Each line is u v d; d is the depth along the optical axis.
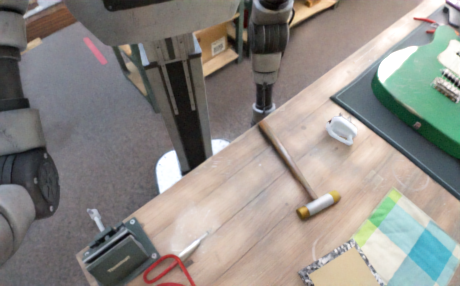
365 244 0.420
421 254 0.403
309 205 0.443
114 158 1.575
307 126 0.562
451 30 0.659
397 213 0.446
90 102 1.844
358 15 2.379
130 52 1.455
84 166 1.550
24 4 0.297
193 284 0.387
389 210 0.450
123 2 0.340
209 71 1.834
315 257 0.414
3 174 0.279
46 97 1.897
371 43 0.720
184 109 0.850
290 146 0.535
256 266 0.411
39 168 0.309
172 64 0.689
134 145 1.624
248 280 0.400
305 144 0.536
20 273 1.200
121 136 1.666
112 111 1.788
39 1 2.314
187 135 0.974
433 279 0.378
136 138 1.653
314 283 0.374
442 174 0.480
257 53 0.640
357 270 0.380
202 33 1.555
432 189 0.468
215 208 0.467
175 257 0.408
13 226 0.240
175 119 0.875
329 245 0.424
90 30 0.374
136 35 0.388
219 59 1.902
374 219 0.443
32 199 0.287
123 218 1.366
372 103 0.588
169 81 0.730
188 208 0.469
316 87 0.625
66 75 2.025
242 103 1.788
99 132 1.690
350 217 0.448
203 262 0.417
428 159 0.501
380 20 2.334
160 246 0.433
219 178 0.500
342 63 0.672
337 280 0.374
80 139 1.663
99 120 1.747
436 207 0.448
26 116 0.301
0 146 0.292
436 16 0.808
